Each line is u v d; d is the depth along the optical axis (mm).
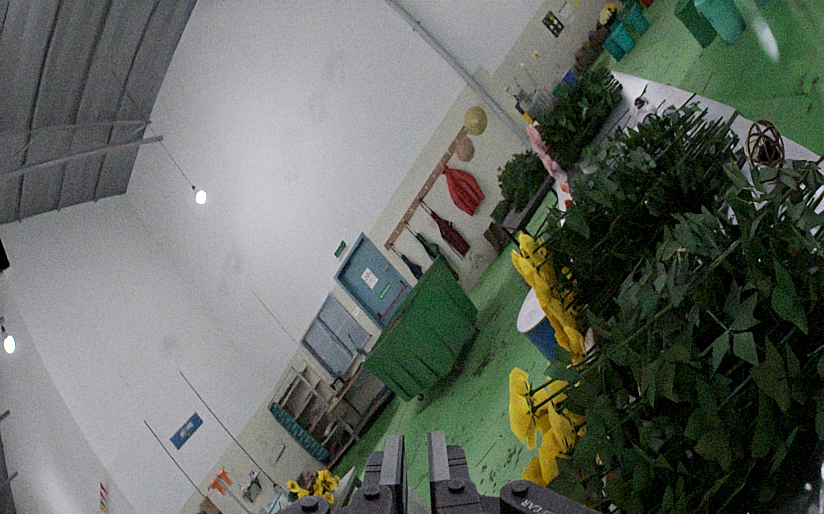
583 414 649
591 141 2155
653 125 912
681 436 490
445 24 11641
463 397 4456
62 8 4416
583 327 937
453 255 7645
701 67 3231
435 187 7458
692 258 675
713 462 338
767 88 1930
